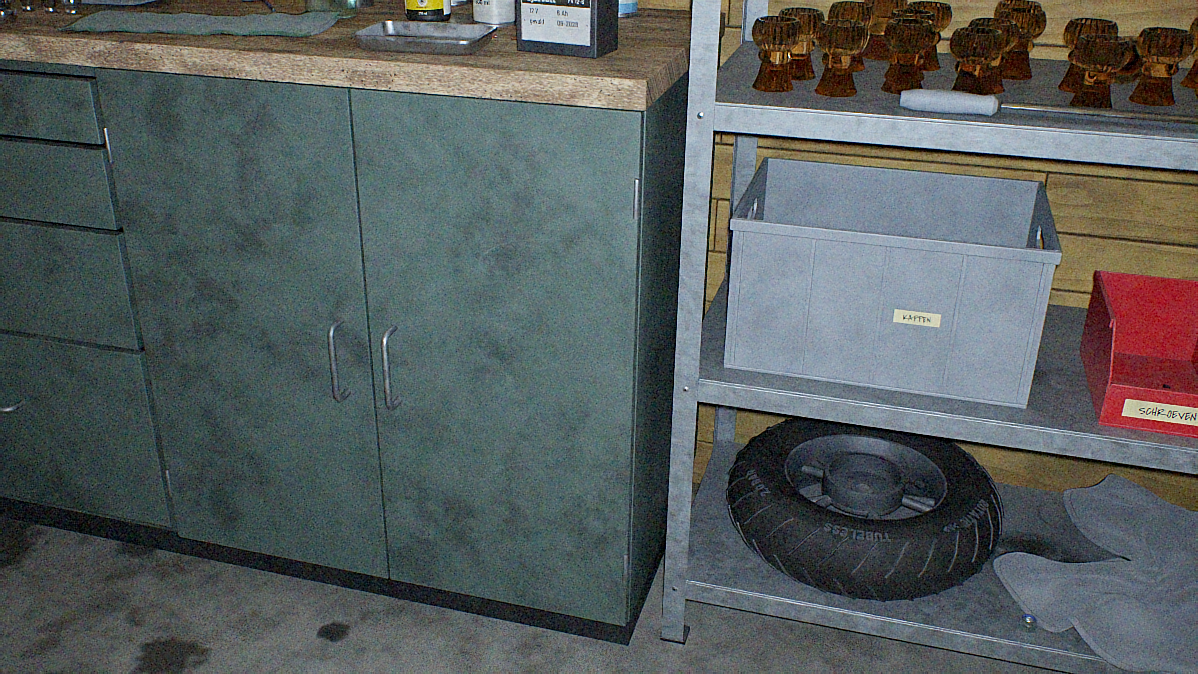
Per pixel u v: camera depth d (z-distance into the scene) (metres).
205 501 1.744
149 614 1.754
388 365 1.493
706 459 2.084
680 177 1.557
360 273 1.485
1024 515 1.820
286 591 1.809
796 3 1.701
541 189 1.359
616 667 1.656
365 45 1.392
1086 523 1.791
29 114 1.533
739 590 1.636
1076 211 1.711
